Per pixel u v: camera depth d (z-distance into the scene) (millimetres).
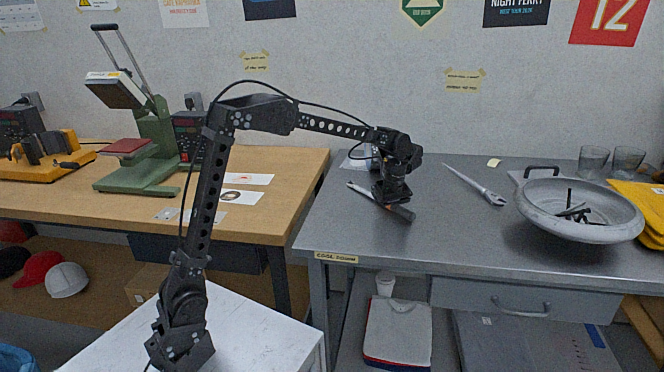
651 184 1074
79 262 1929
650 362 1501
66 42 1557
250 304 859
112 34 1497
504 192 1150
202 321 674
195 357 691
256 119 605
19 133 1392
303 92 1455
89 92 1655
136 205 1151
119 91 1132
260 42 1394
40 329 1769
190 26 1416
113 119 1699
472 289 921
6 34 1596
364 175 1294
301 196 1170
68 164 1235
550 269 821
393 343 1335
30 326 1787
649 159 1312
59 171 1338
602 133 1303
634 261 833
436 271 920
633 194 1004
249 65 1445
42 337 1725
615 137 1300
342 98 1435
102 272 1851
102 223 1101
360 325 1502
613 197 952
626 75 1201
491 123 1367
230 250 1094
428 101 1375
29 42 1593
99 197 1208
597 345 1358
